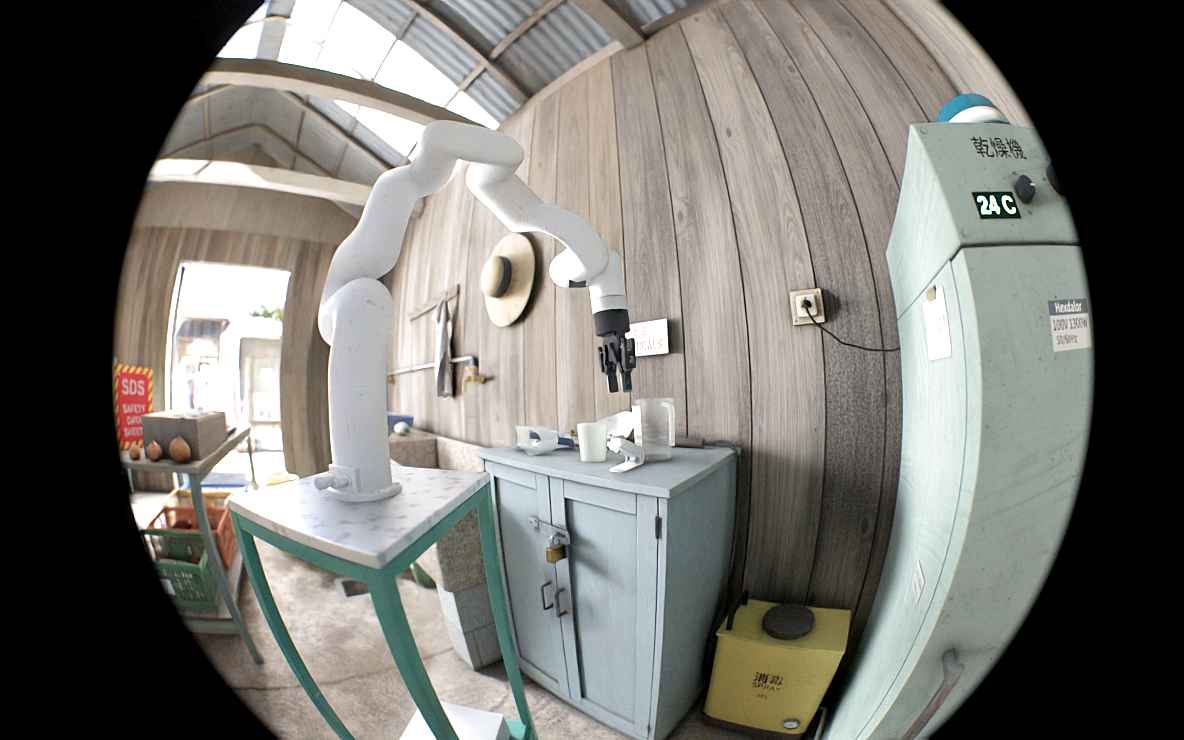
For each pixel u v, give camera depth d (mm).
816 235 728
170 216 963
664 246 1023
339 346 372
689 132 963
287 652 206
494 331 1615
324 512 291
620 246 1134
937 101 401
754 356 843
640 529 578
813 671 442
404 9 973
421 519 331
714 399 913
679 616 578
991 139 123
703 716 587
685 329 977
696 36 914
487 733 404
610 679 609
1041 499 93
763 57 757
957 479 214
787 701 454
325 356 2722
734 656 574
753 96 805
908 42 384
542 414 1364
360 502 352
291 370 2405
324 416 2667
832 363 706
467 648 835
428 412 2135
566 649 694
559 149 1383
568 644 690
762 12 716
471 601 894
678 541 575
